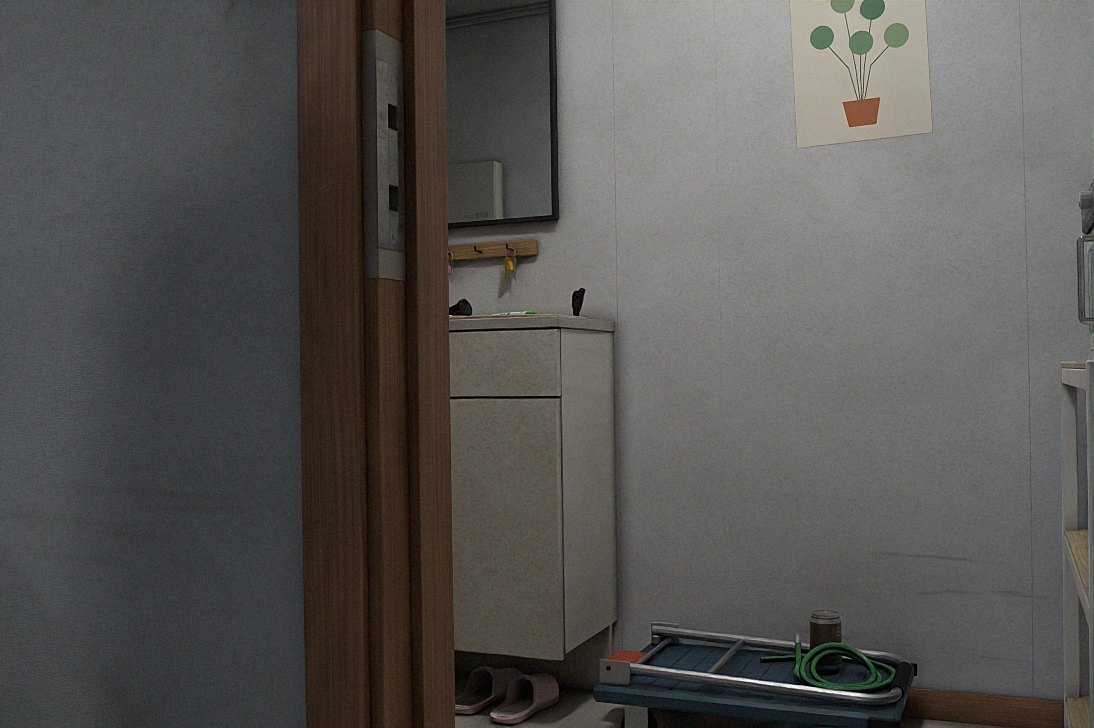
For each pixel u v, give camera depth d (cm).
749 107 250.5
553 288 270.2
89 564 102.5
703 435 254.7
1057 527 224.1
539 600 232.4
